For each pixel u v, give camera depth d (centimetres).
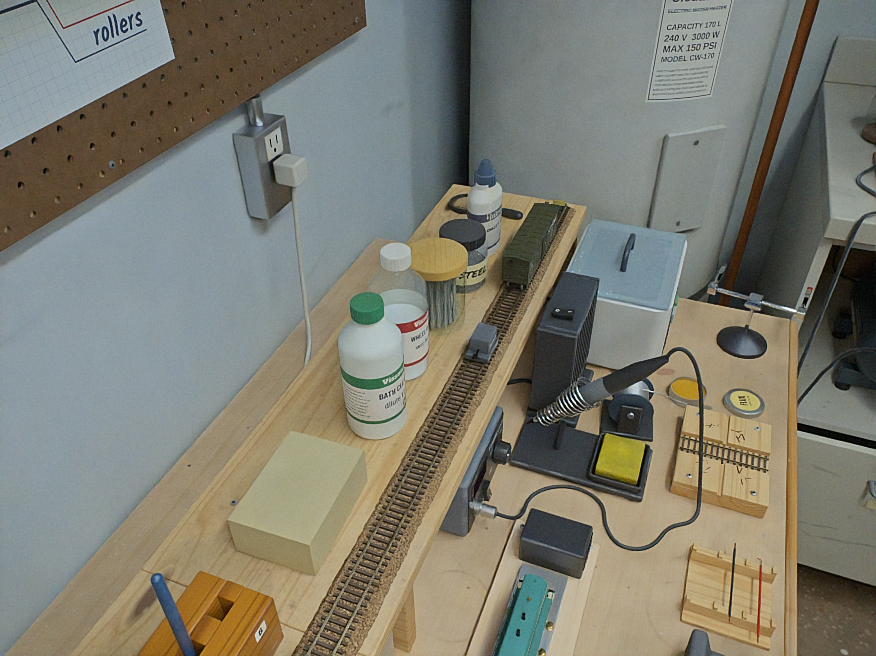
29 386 64.8
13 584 68.2
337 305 111.6
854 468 132.6
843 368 139.0
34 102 56.5
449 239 82.8
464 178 169.3
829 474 135.5
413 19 123.6
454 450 69.6
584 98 113.7
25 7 54.2
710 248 137.6
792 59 118.7
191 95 72.9
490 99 126.5
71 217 65.0
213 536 62.5
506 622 65.1
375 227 127.6
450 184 160.8
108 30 61.6
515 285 88.1
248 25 79.0
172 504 82.0
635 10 104.2
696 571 73.9
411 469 67.2
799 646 148.6
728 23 106.9
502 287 90.7
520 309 87.0
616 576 74.1
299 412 74.3
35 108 56.7
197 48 72.3
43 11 55.6
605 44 107.9
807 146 153.1
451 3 138.1
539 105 118.1
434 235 101.8
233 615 50.8
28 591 70.2
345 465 62.8
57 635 69.9
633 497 80.8
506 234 101.8
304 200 102.5
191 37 71.1
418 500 64.6
